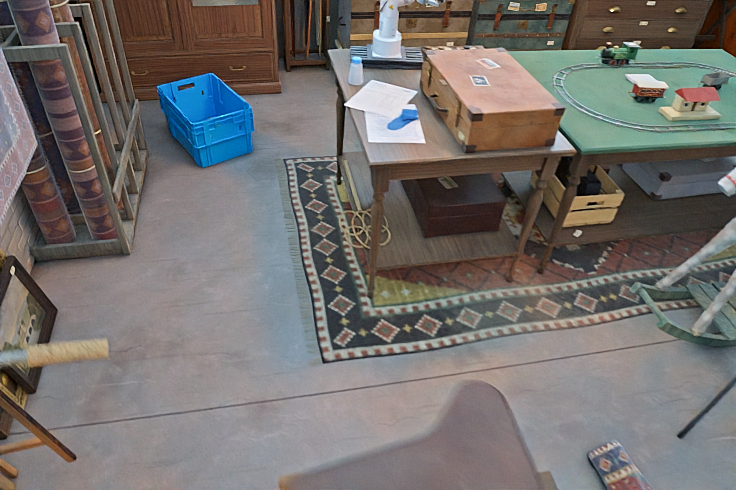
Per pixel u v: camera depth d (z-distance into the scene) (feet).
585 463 6.210
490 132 6.291
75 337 7.172
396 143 6.495
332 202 9.617
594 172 8.267
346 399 6.704
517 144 6.504
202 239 8.749
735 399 6.946
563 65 8.702
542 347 7.457
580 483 6.028
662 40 13.285
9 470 5.623
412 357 7.229
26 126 5.712
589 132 7.092
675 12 12.820
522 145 6.533
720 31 14.932
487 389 2.164
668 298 8.105
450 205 7.709
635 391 6.982
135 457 5.995
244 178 10.052
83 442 6.085
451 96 6.598
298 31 13.738
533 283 8.359
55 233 8.068
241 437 6.253
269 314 7.656
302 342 7.322
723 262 8.954
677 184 8.948
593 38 12.893
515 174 9.432
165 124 11.363
